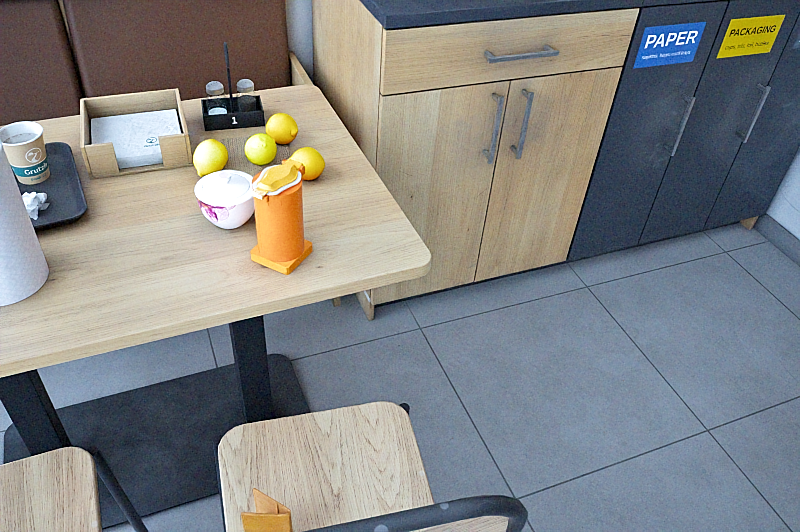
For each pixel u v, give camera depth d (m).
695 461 1.744
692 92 1.896
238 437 1.185
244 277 1.076
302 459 1.161
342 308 2.079
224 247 1.127
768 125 2.123
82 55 1.713
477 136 1.708
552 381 1.915
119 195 1.215
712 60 1.843
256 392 1.645
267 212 1.019
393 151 1.641
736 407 1.885
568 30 1.600
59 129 1.368
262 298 1.043
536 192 1.924
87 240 1.118
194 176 1.274
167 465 1.626
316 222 1.193
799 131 2.206
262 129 1.416
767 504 1.661
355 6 1.569
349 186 1.281
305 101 1.517
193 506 1.564
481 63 1.570
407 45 1.468
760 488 1.694
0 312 0.986
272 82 1.939
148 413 1.734
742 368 1.997
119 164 1.255
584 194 2.007
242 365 1.563
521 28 1.548
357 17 1.571
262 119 1.414
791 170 2.338
